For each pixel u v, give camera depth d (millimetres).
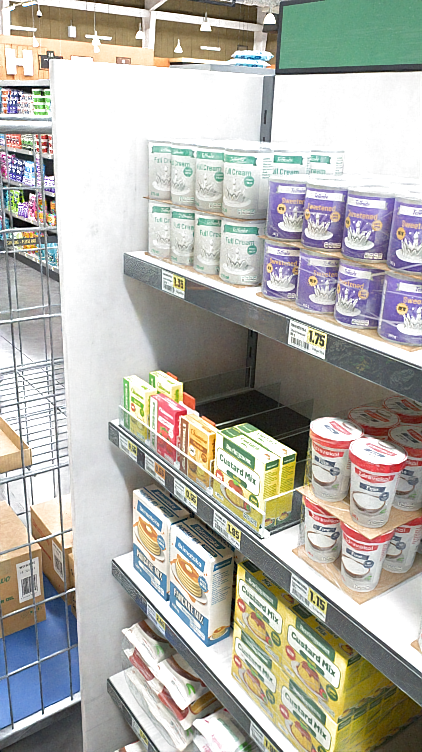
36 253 7529
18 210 7651
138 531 1390
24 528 2161
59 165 1131
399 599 879
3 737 1775
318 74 1196
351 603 869
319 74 1194
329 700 950
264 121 1328
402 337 774
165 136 1229
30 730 1818
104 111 1146
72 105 1110
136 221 1252
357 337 815
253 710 1114
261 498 979
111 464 1408
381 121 1104
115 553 1498
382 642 808
